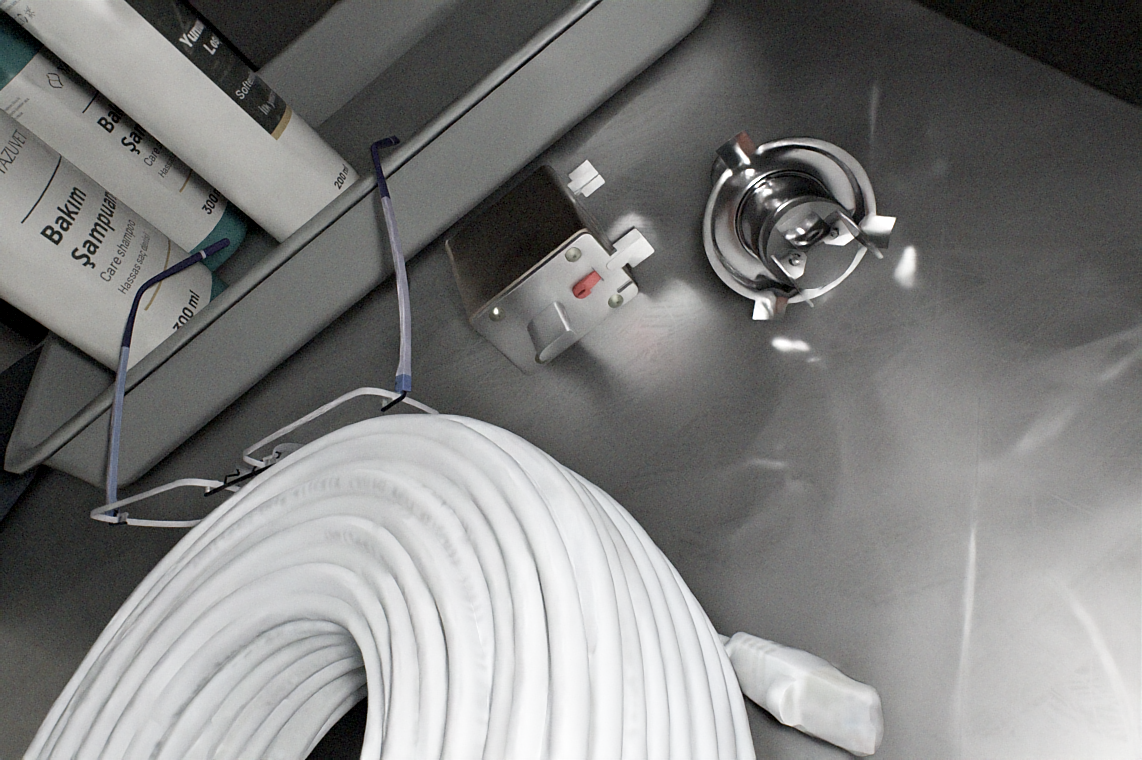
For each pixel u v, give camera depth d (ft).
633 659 0.474
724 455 0.717
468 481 0.576
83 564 1.243
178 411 1.237
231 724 0.673
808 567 0.616
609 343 0.884
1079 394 0.581
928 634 0.544
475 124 1.129
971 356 0.644
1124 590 0.499
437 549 0.561
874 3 0.978
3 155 1.171
